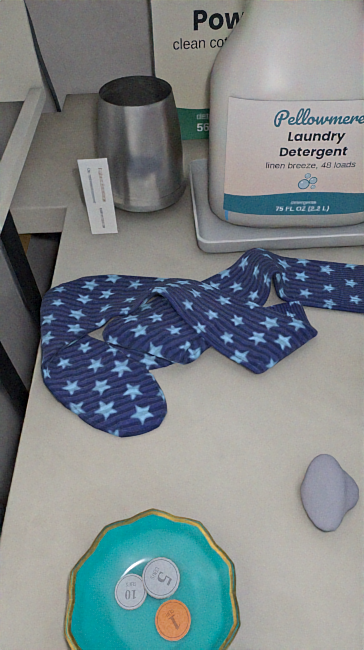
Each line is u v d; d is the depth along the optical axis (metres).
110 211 0.470
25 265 0.499
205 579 0.268
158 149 0.450
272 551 0.286
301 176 0.433
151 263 0.458
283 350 0.369
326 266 0.442
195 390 0.362
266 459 0.324
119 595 0.266
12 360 0.580
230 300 0.408
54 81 0.703
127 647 0.251
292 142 0.409
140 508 0.304
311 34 0.365
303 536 0.291
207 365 0.377
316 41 0.367
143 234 0.488
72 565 0.283
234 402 0.354
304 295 0.418
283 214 0.463
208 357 0.382
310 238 0.452
